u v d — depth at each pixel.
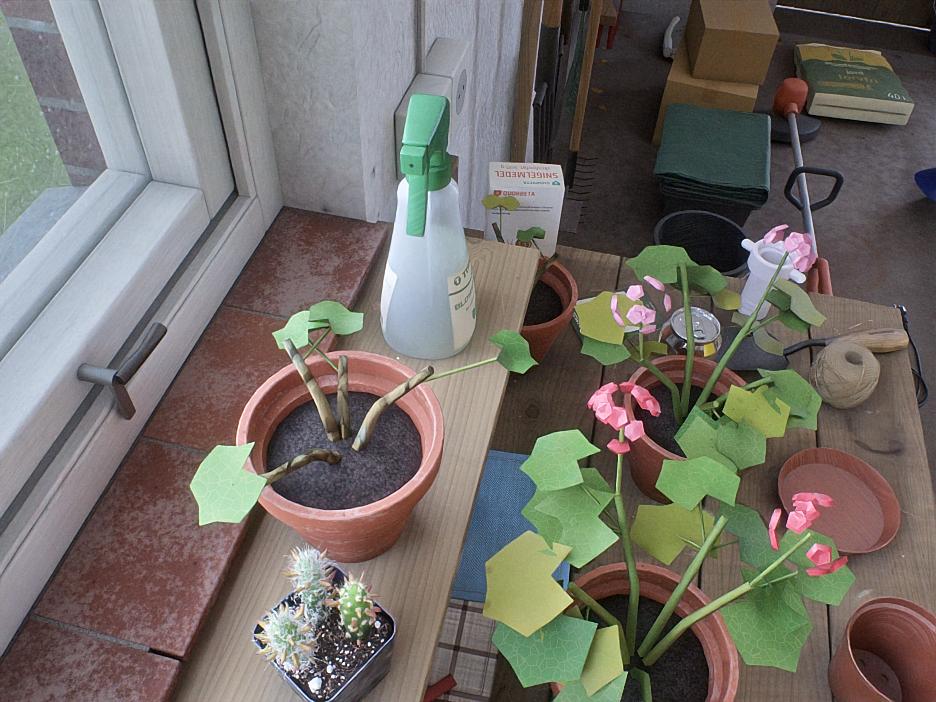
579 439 0.564
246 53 0.632
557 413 0.918
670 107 2.514
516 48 1.535
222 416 0.602
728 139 2.394
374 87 0.704
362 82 0.669
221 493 0.433
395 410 0.532
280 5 0.618
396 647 0.513
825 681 0.722
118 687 0.466
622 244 2.441
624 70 3.159
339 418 0.505
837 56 3.136
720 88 2.592
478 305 0.725
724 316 1.035
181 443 0.585
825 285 2.147
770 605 0.517
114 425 0.551
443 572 0.549
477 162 1.348
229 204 0.702
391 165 0.813
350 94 0.664
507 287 0.742
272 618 0.404
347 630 0.447
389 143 0.789
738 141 2.393
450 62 0.850
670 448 0.774
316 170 0.733
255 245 0.726
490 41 1.236
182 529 0.538
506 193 0.938
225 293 0.684
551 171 0.954
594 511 0.554
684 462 0.605
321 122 0.692
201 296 0.641
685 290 0.734
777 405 0.710
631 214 2.541
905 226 2.561
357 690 0.460
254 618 0.522
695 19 2.656
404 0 0.740
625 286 1.065
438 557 0.557
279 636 0.389
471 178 1.320
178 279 0.636
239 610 0.525
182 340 0.624
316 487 0.488
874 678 0.722
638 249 2.428
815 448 0.871
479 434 0.629
